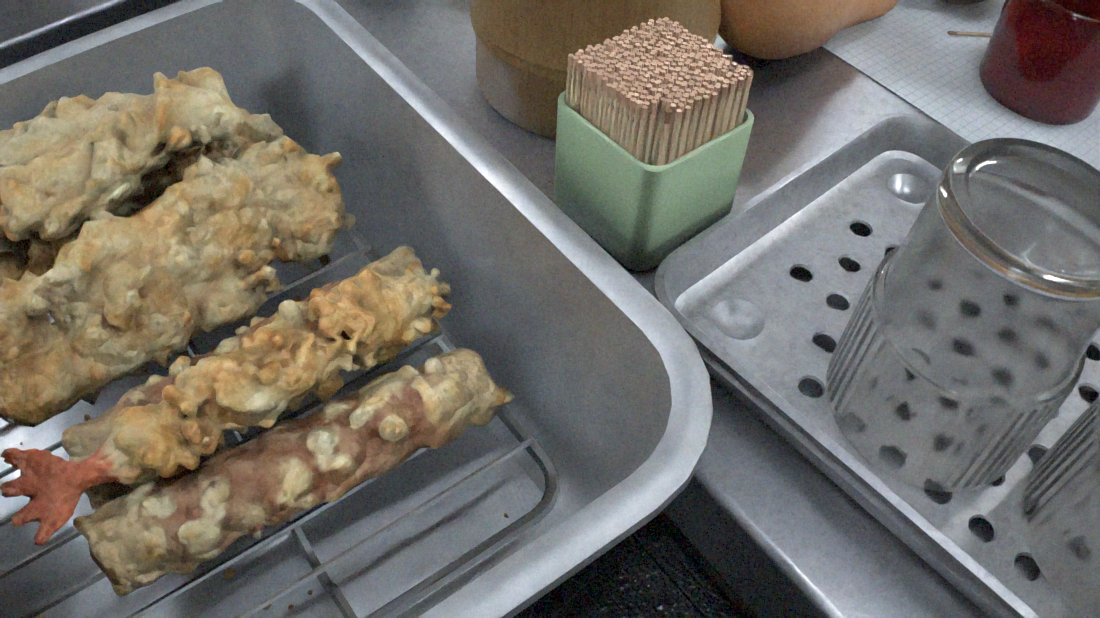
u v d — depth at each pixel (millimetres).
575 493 291
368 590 270
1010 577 229
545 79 331
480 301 311
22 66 319
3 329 253
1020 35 356
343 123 356
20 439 300
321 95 366
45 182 276
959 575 219
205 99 291
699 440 219
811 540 244
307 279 323
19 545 273
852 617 229
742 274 300
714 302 292
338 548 279
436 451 304
